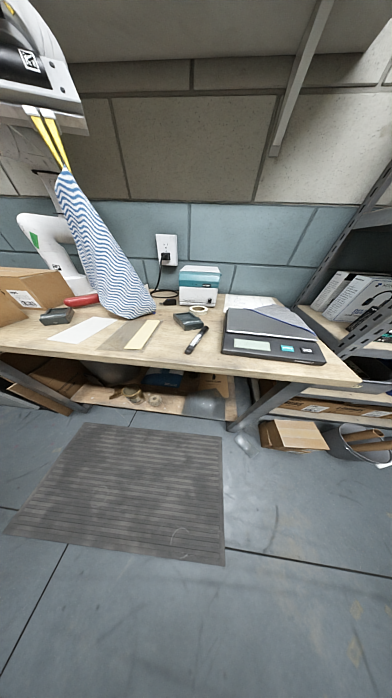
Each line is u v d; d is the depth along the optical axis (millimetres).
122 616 433
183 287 476
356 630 430
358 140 355
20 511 589
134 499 629
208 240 545
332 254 509
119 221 531
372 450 680
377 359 704
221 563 510
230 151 388
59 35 278
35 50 201
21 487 648
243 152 387
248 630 424
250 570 503
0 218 566
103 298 373
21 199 515
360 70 295
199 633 418
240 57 298
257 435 866
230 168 409
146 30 266
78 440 806
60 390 807
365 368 722
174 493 648
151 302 432
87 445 788
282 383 377
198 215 494
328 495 665
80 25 264
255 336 321
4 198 519
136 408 776
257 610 448
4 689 358
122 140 393
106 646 400
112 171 439
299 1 227
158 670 380
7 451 754
